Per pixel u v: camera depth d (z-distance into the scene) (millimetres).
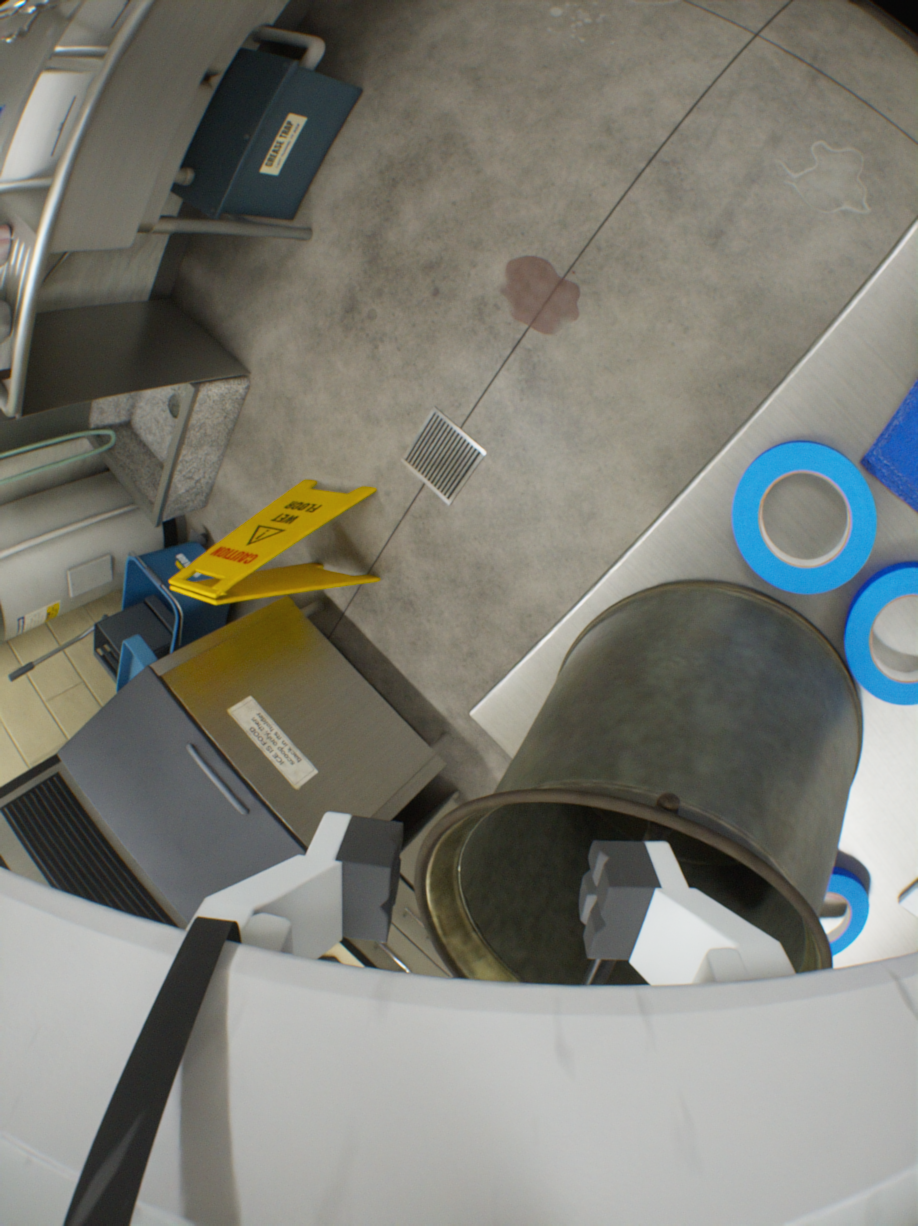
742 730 348
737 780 316
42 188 1046
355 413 1725
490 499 1606
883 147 676
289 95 1092
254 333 1805
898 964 57
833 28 507
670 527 503
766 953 72
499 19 946
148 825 1409
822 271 926
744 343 1098
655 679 401
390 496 1779
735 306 1072
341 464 1830
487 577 1711
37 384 1341
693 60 802
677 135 939
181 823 1422
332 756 1690
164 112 806
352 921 98
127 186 917
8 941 52
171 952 58
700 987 60
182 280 1883
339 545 1968
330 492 1809
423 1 986
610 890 93
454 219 1311
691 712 362
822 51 592
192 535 2279
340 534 1947
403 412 1638
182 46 666
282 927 75
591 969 275
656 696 384
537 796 307
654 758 333
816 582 431
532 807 565
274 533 1637
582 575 1549
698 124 898
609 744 357
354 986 58
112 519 2125
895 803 463
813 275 942
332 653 1924
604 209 1119
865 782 477
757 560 454
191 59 715
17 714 1951
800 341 1026
